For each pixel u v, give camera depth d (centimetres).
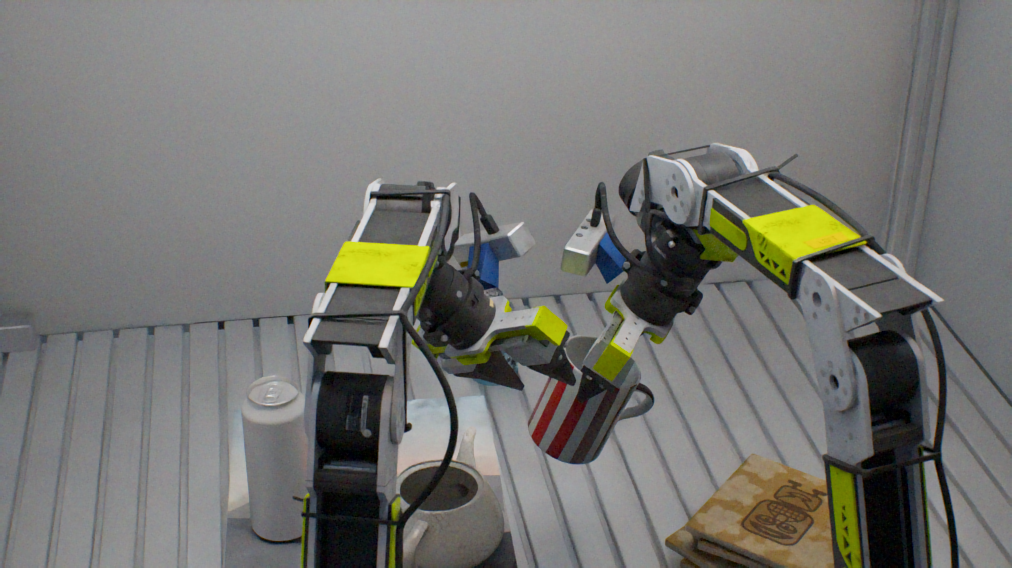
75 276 193.0
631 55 190.9
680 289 137.8
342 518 113.2
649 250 136.1
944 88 196.0
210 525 163.0
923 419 116.4
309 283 199.0
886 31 195.1
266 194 191.9
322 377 112.7
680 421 182.7
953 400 185.0
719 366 191.1
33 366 189.7
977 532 163.2
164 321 198.2
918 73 194.4
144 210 190.2
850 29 194.2
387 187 131.9
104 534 161.6
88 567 157.0
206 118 185.6
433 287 136.1
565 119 193.7
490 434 177.9
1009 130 180.2
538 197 198.4
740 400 184.6
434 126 191.1
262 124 187.2
